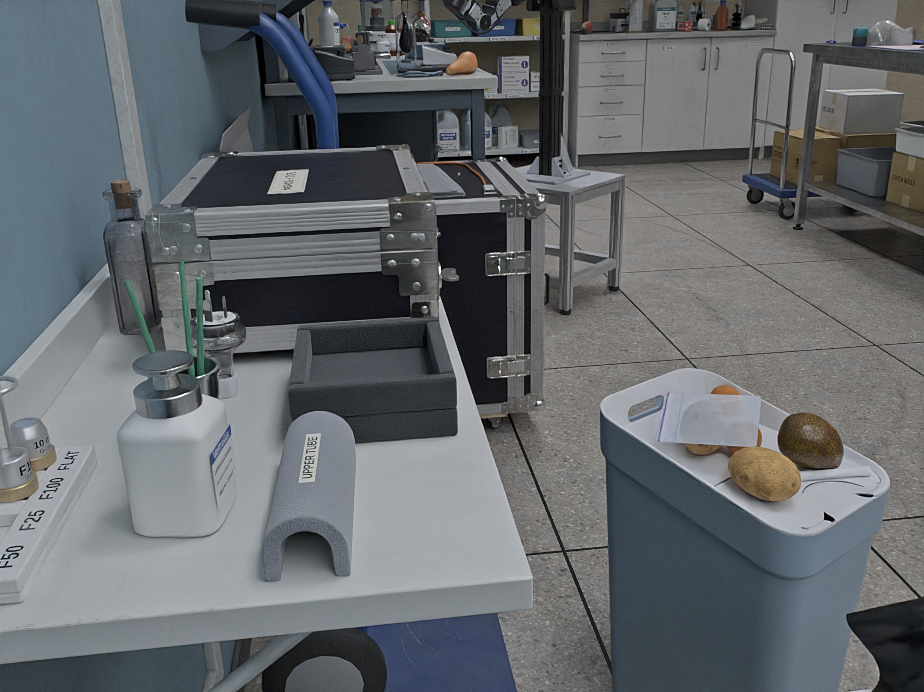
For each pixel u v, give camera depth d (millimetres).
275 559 464
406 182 806
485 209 2146
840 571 1159
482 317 2249
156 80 1211
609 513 1328
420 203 722
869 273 3741
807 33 6178
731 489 1164
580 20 6477
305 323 749
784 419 1199
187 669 1157
